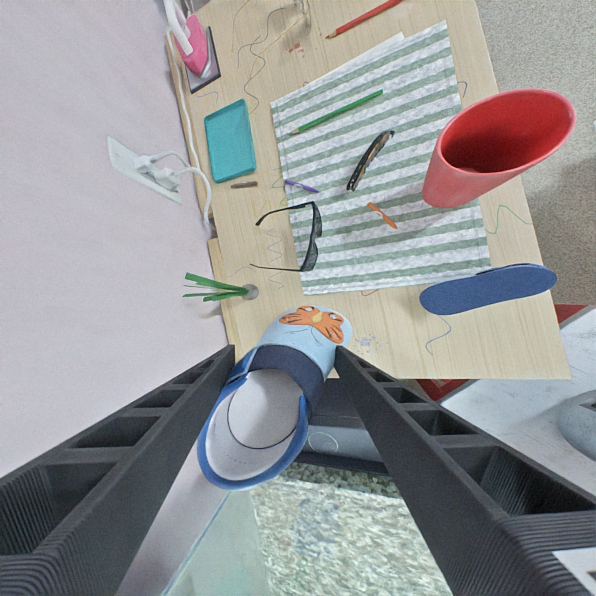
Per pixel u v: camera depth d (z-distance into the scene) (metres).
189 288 0.351
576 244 0.668
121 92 0.307
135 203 0.289
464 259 0.269
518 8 0.688
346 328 0.132
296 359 0.087
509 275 0.207
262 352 0.090
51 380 0.176
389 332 0.307
